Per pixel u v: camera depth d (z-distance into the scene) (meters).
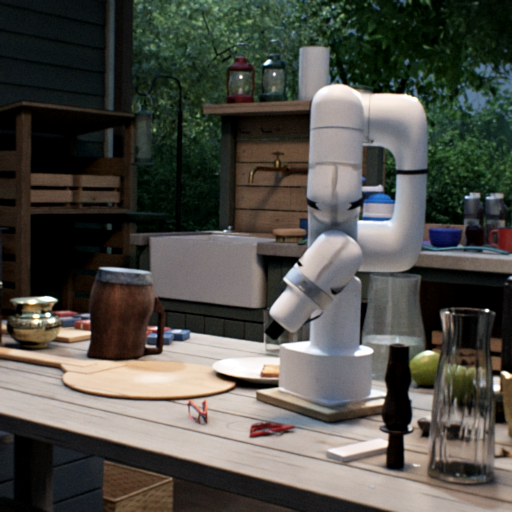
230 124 4.028
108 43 4.797
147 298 1.863
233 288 3.398
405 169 1.429
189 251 3.512
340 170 1.339
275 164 3.845
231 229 4.081
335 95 1.346
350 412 1.417
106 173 4.453
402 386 1.164
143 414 1.417
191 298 3.521
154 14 18.360
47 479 2.176
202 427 1.349
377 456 1.223
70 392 1.555
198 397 1.536
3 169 3.880
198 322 3.515
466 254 2.895
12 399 1.495
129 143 4.315
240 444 1.264
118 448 1.265
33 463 2.139
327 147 1.344
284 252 3.224
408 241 1.441
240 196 4.074
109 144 4.839
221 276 3.428
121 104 4.568
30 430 1.371
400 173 1.439
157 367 1.748
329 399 1.455
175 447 1.242
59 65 4.574
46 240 4.575
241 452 1.226
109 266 4.469
